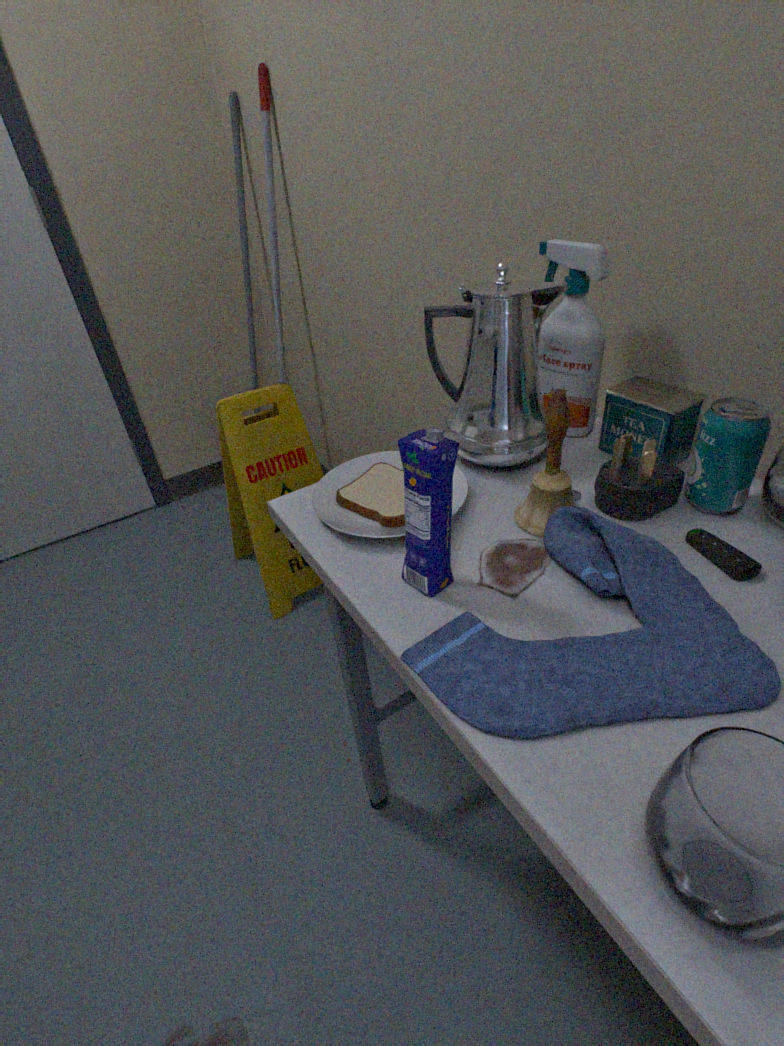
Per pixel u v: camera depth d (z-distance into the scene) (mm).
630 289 731
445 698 430
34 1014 857
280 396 1429
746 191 576
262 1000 851
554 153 755
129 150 1600
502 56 769
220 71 1594
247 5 1324
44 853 1061
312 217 1434
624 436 610
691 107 592
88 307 1701
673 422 649
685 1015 280
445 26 836
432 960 877
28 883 1017
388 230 1160
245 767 1180
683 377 712
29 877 1026
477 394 680
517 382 663
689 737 393
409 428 1398
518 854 997
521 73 753
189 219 1763
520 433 682
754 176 565
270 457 1447
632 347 760
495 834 1029
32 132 1459
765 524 591
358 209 1230
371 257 1257
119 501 2017
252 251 1908
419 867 992
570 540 539
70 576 1789
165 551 1867
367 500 658
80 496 1931
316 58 1157
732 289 623
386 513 627
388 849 1021
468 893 952
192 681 1388
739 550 542
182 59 1579
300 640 1478
